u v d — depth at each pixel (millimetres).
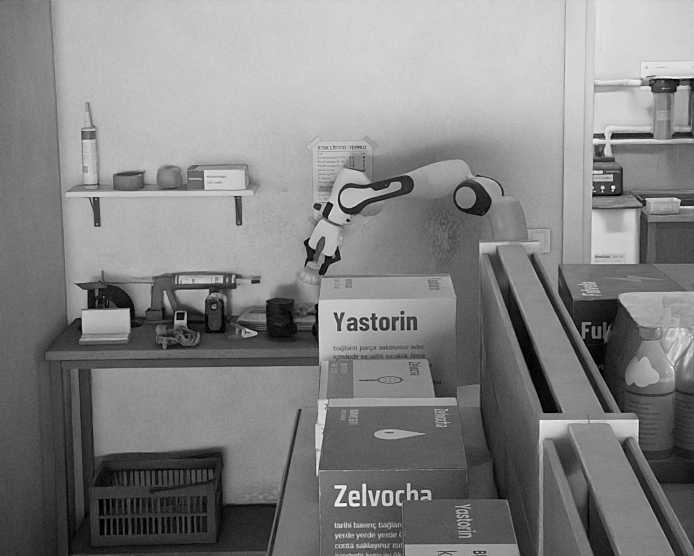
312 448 2878
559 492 1682
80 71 5284
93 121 5315
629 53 8046
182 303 5430
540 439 1860
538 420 1871
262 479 5547
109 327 5110
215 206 5367
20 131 4787
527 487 2084
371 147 5325
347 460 2055
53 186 5236
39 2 5074
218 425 5511
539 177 5344
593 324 2730
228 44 5265
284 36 5259
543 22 5247
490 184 4655
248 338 5087
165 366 4973
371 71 5279
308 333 5147
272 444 5523
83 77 5287
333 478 2021
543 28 5251
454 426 2202
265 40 5262
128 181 5215
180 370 5475
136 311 5436
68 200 5365
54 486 5222
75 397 5494
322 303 2836
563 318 2507
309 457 2826
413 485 2022
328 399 2347
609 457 1726
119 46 5268
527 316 2429
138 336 5136
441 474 2020
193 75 5284
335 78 5284
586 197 5352
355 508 2028
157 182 5247
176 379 5481
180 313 5221
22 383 4781
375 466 2029
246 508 5506
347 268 5405
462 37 5257
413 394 2583
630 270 2974
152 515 5153
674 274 2931
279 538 2426
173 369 5474
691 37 8030
